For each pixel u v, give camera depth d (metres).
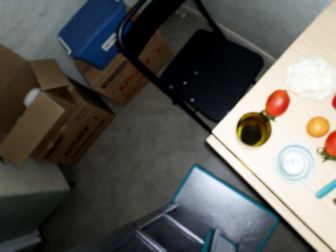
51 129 1.107
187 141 1.265
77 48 0.923
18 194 0.979
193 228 0.996
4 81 0.996
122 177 1.361
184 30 1.469
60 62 1.226
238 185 1.101
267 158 0.435
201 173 1.052
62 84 0.972
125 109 1.479
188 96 0.840
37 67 0.993
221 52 0.835
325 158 0.375
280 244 0.949
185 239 0.765
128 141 1.409
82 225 1.385
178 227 0.787
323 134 0.368
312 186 0.387
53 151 1.240
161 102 1.390
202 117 1.267
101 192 1.391
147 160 1.327
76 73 1.382
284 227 0.963
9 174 1.026
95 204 1.386
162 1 0.693
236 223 0.932
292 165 0.404
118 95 1.340
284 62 0.468
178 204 1.053
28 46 1.007
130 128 1.427
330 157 0.387
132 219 1.267
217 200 0.991
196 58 0.868
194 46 0.886
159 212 0.816
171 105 1.359
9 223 1.097
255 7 0.905
